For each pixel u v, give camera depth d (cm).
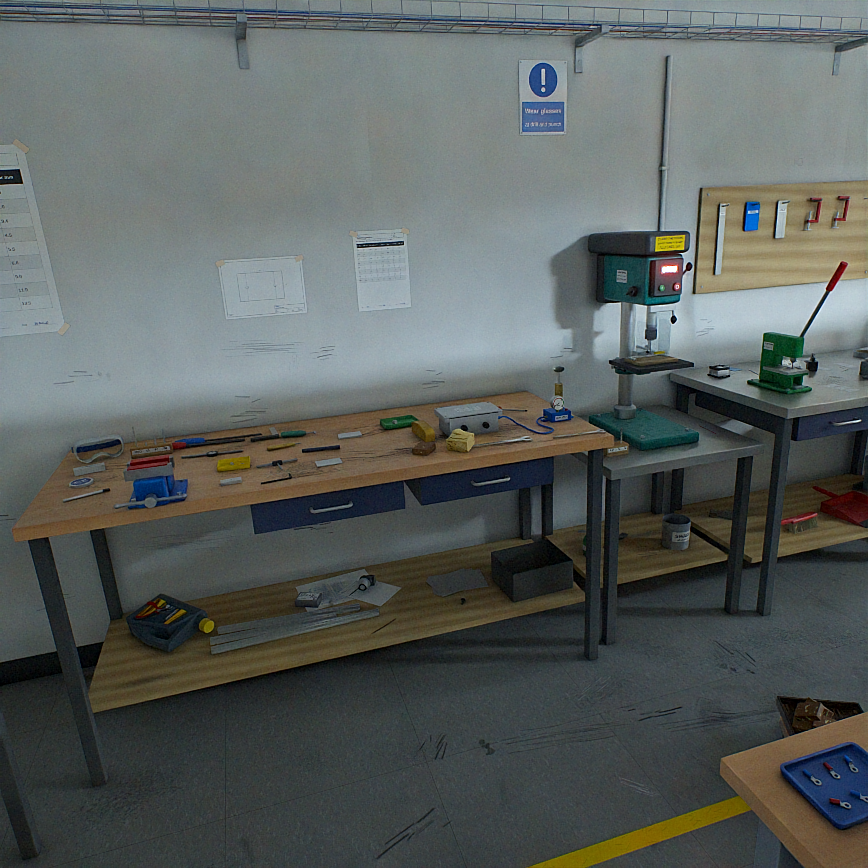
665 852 172.4
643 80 261.9
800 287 312.0
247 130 225.7
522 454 211.8
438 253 256.7
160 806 194.8
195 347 239.9
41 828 189.6
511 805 188.8
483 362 274.8
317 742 215.9
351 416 259.6
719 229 286.8
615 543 244.2
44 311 222.6
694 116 272.5
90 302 225.9
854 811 84.9
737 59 271.2
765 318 311.0
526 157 256.6
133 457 222.9
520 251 266.3
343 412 263.0
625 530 300.5
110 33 207.0
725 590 289.5
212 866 175.3
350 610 248.0
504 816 185.4
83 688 194.3
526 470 217.4
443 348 268.0
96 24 205.4
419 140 243.1
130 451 222.1
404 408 266.9
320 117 231.2
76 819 191.9
